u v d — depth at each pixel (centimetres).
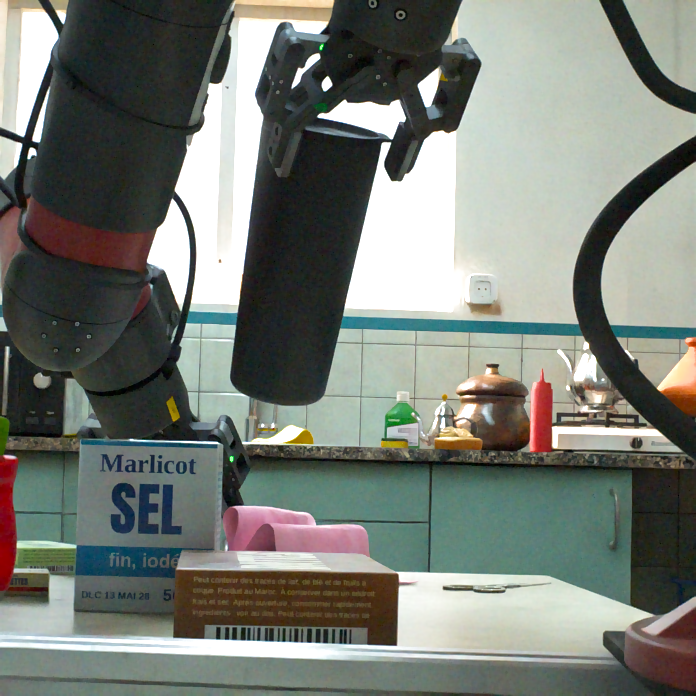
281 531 108.5
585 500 338.3
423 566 335.1
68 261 86.7
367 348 395.0
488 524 336.7
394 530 335.5
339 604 69.3
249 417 383.1
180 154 85.3
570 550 337.2
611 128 404.2
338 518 335.0
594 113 404.3
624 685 44.5
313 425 392.5
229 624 68.7
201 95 83.6
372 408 393.7
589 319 29.0
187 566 70.1
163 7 78.1
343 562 76.6
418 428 361.4
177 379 111.5
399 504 336.0
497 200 400.9
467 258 399.1
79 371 107.7
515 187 401.5
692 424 27.3
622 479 339.2
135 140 82.3
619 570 337.4
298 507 334.8
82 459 86.3
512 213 400.8
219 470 88.1
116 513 86.1
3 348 353.1
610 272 400.9
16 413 352.1
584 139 403.6
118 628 77.5
